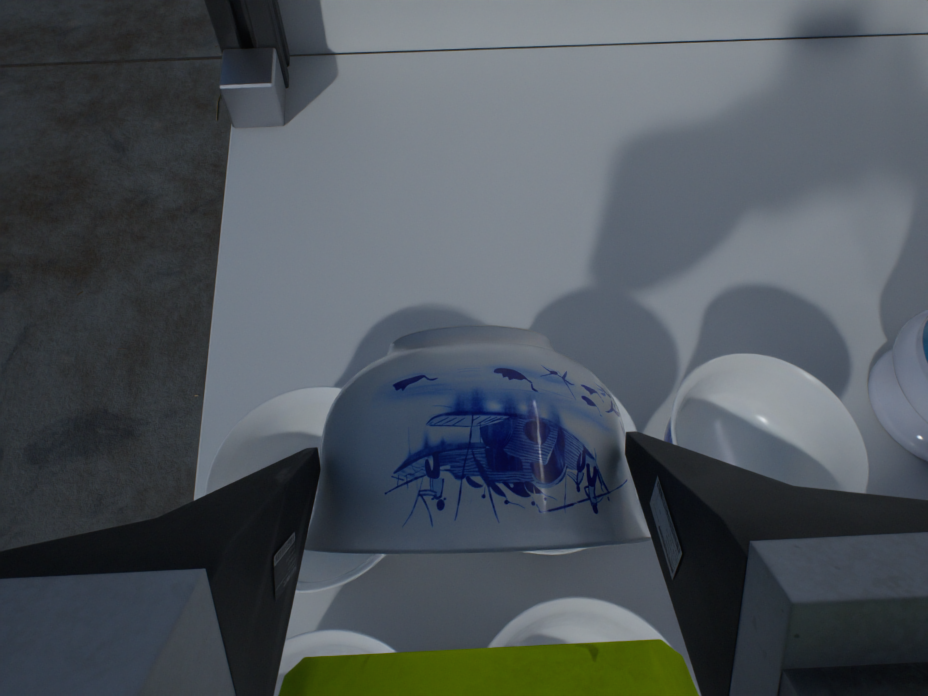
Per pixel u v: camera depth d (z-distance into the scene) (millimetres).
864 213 428
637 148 450
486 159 438
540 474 127
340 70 478
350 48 485
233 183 417
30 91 1570
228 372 348
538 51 500
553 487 127
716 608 94
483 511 123
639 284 390
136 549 90
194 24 1730
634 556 308
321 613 289
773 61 507
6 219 1367
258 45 432
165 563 87
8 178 1426
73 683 66
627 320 376
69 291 1283
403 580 297
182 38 1698
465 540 119
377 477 131
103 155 1473
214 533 95
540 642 274
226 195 411
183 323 1257
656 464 121
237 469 284
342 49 485
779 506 94
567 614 256
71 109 1545
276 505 112
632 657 52
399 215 409
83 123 1522
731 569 88
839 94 490
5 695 65
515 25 485
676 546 111
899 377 323
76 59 1637
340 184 421
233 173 421
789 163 449
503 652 53
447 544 119
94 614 75
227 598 88
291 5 451
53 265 1313
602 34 500
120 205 1401
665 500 117
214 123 1542
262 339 359
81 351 1216
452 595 295
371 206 412
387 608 291
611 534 128
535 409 132
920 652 75
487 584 298
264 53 429
